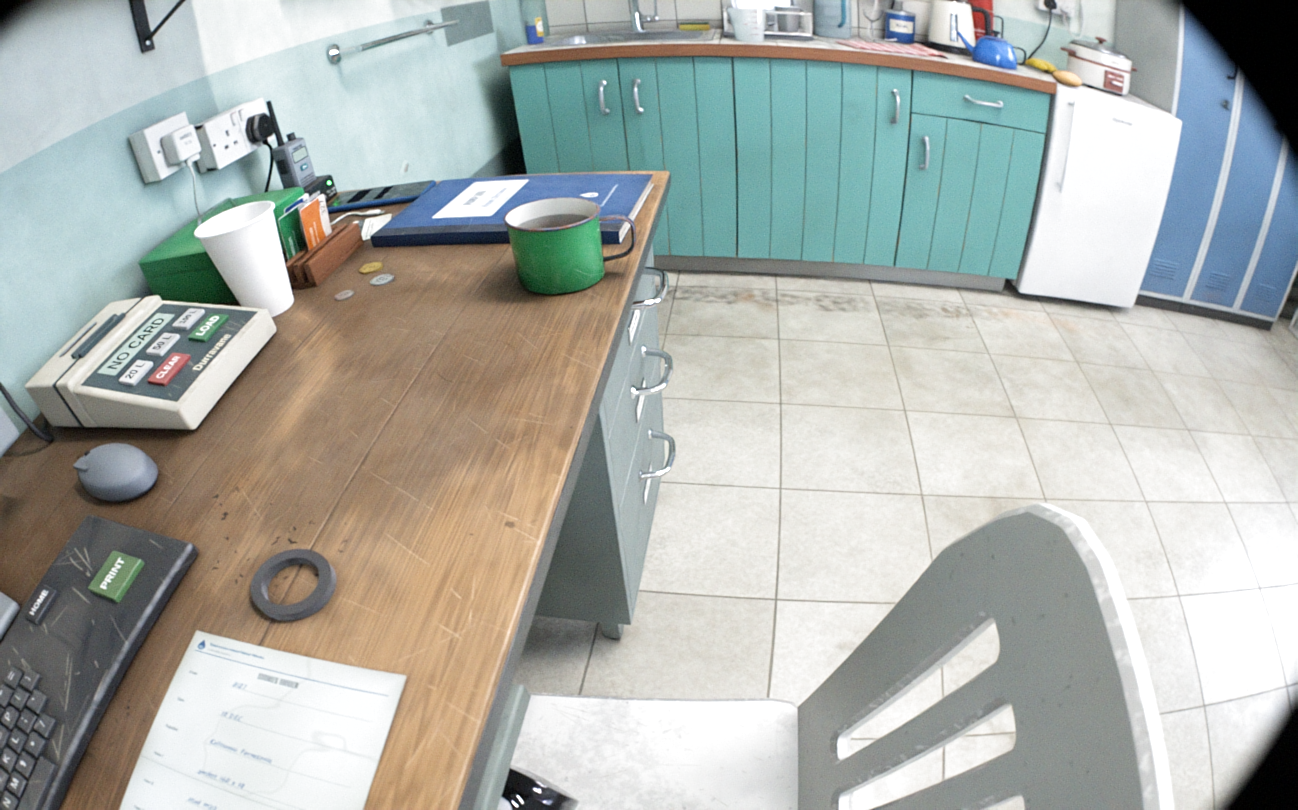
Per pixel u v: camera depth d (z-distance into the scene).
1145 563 1.069
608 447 0.745
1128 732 0.173
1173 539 1.096
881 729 0.928
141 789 0.261
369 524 0.418
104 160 0.606
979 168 1.577
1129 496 1.215
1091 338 1.700
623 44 1.525
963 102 1.436
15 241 0.506
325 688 0.322
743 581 1.201
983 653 1.002
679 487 1.402
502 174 1.979
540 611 1.057
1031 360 1.635
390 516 0.423
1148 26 1.184
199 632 0.352
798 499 1.343
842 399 1.574
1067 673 0.228
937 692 0.962
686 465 1.450
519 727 0.381
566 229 0.572
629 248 0.627
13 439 0.411
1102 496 1.231
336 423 0.504
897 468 1.379
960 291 1.942
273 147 0.938
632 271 0.650
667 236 1.983
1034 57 1.623
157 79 0.643
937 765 0.854
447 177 1.608
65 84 0.496
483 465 0.453
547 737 0.583
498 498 0.428
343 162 1.150
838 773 0.442
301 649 0.344
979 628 0.327
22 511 0.453
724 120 1.655
